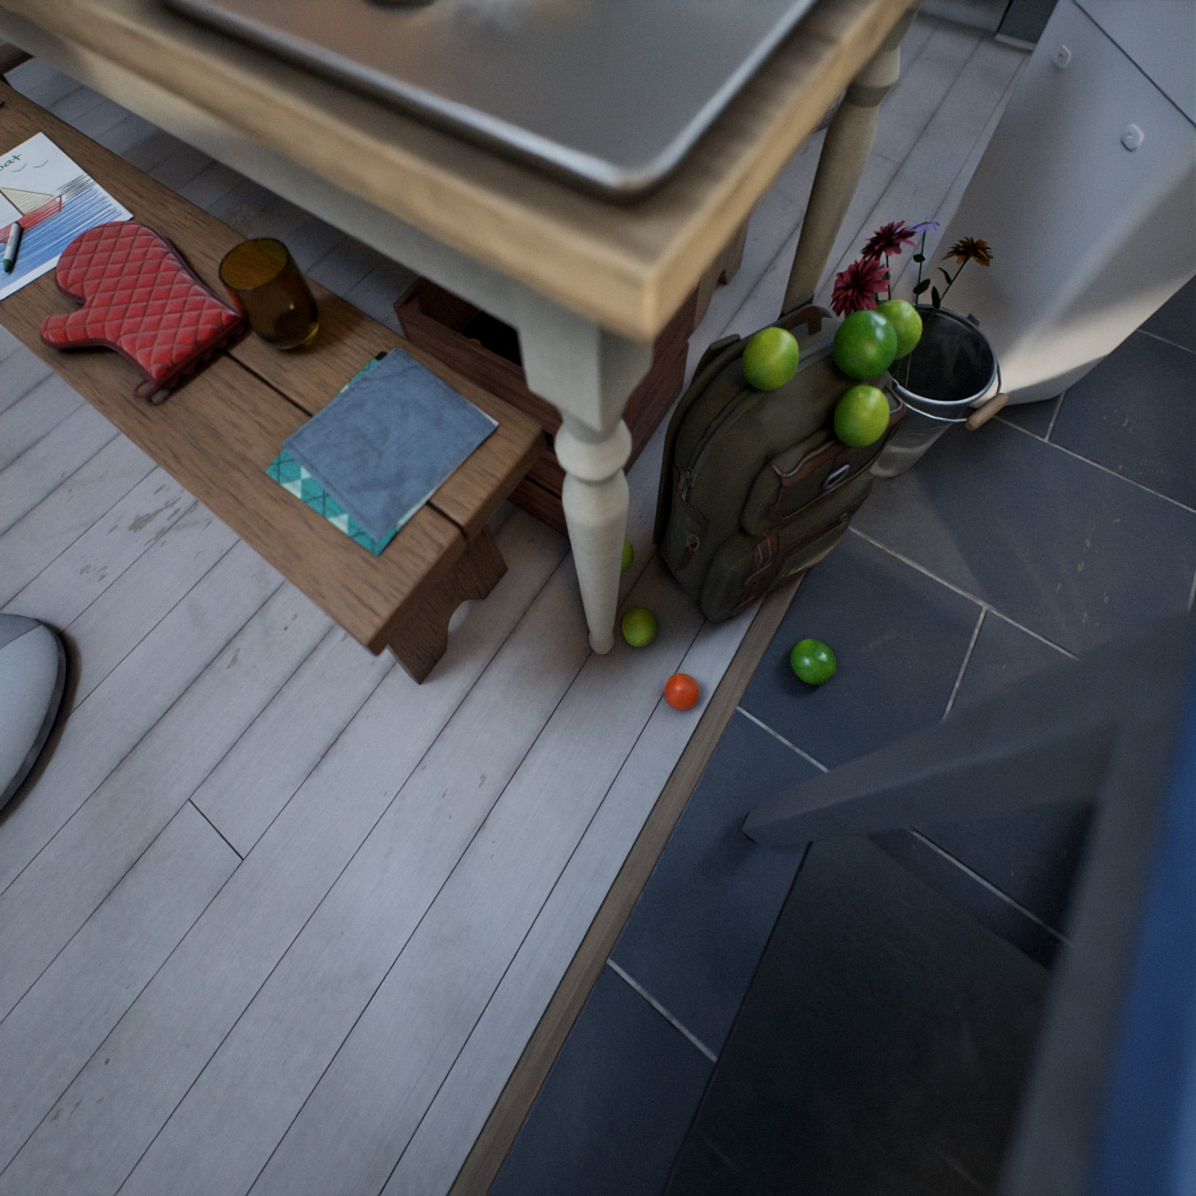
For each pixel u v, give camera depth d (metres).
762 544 0.764
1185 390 1.137
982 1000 0.550
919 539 1.020
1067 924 0.771
